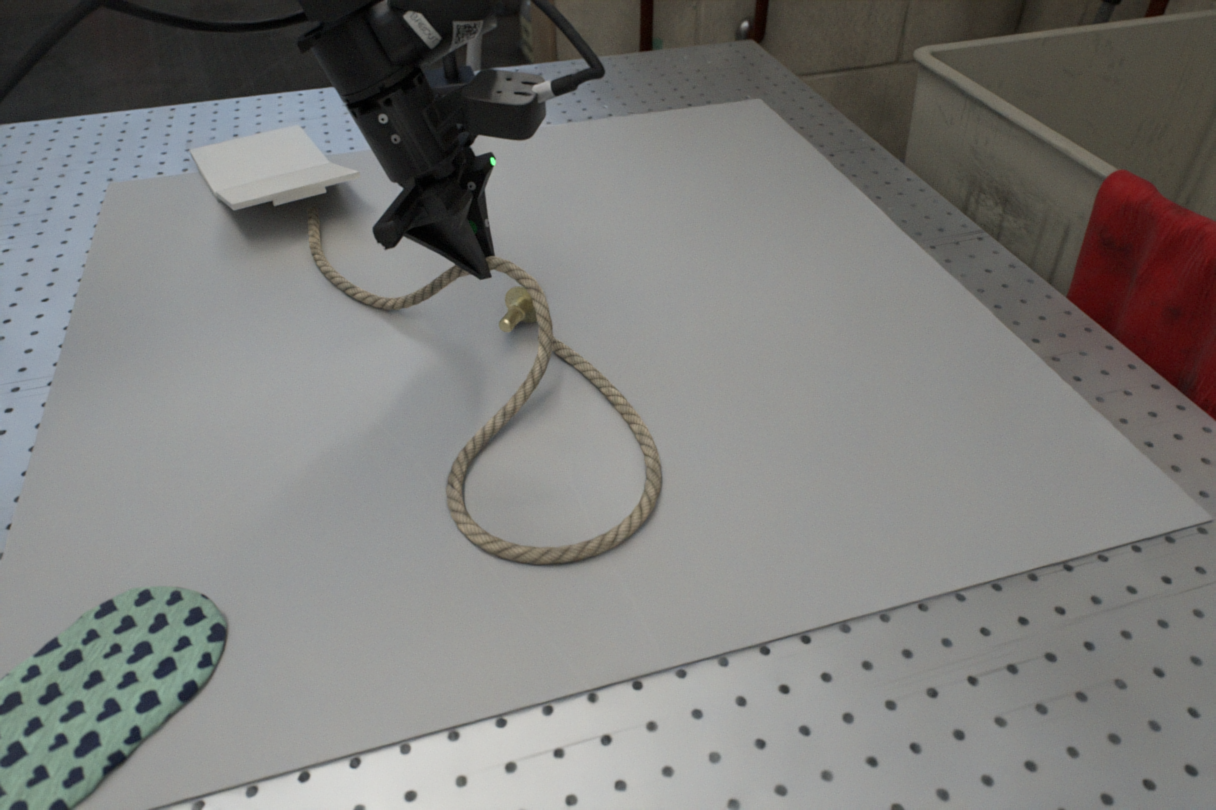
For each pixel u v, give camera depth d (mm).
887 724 457
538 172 924
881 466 595
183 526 559
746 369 675
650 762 443
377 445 614
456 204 594
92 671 474
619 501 573
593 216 853
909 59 1622
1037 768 439
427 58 567
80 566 535
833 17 1523
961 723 458
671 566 532
